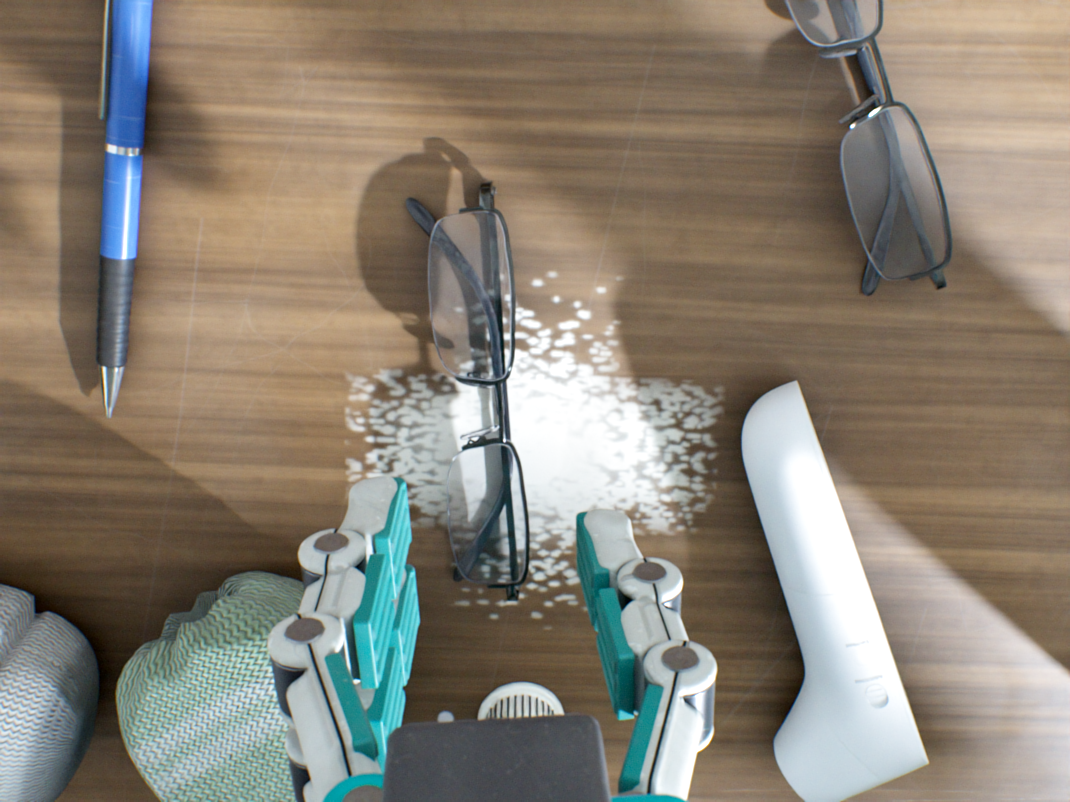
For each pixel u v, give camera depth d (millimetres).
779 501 332
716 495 367
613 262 339
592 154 327
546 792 155
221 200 330
